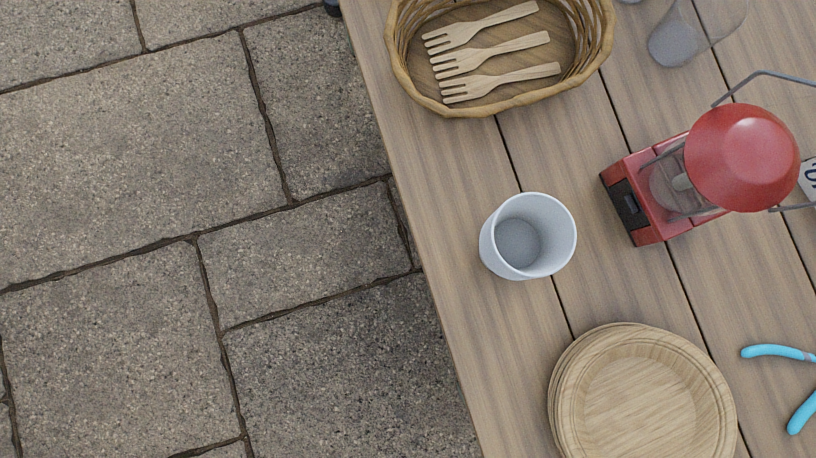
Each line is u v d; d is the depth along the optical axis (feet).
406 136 2.171
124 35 5.310
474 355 2.045
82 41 5.300
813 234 2.114
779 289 2.083
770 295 2.080
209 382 4.831
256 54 5.284
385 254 4.999
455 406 4.803
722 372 2.037
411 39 2.209
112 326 4.902
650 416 1.892
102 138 5.160
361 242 5.015
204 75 5.255
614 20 1.992
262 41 5.304
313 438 4.761
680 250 2.104
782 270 2.094
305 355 4.865
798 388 2.030
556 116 2.184
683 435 1.883
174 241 5.030
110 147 5.147
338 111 5.203
